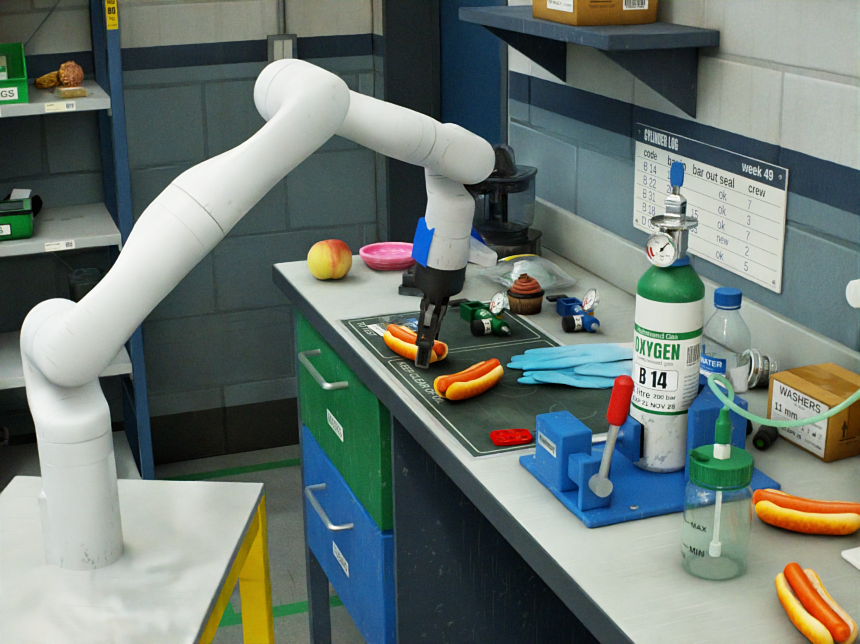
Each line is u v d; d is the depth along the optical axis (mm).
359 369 2049
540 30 2159
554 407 1817
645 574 1359
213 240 1557
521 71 2743
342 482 2341
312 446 2530
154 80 3526
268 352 3869
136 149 3563
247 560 1823
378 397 1965
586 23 2073
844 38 1711
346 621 2989
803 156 1836
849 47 1704
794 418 1660
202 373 3818
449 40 3546
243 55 3588
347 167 3783
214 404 3859
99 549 1582
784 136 1874
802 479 1573
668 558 1391
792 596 1247
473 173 1818
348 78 3706
